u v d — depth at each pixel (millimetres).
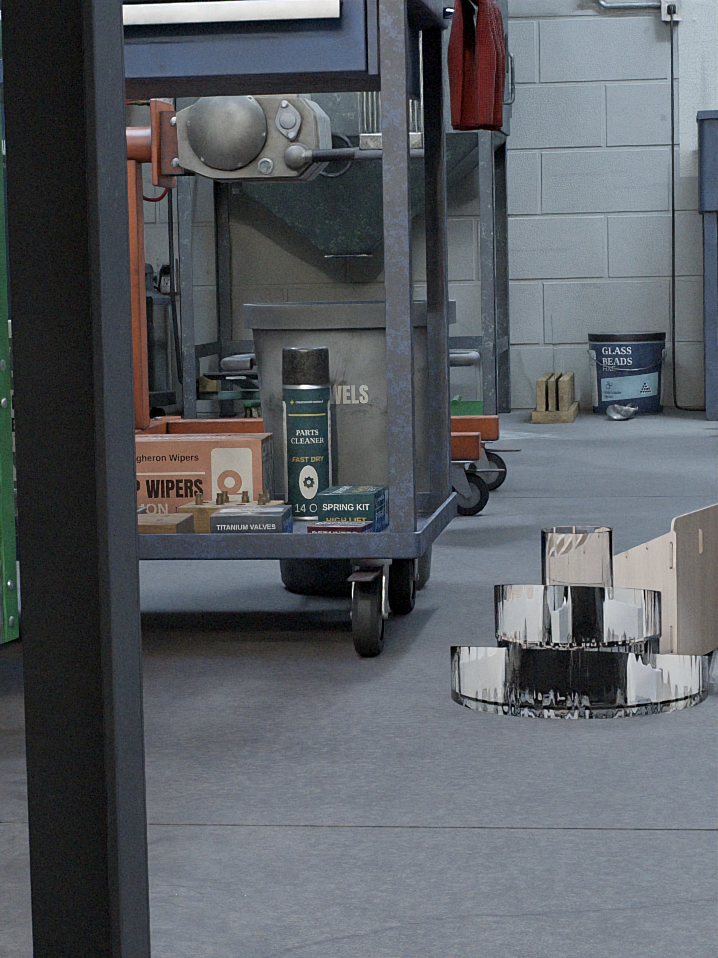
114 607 682
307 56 2832
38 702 718
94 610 713
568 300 7535
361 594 2894
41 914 724
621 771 2247
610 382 7252
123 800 690
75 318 706
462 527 4322
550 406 6973
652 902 1789
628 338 7215
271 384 3469
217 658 2943
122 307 695
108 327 678
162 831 2049
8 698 2699
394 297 2846
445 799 2147
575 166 7494
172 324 7712
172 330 7714
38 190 704
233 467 3246
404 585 3236
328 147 4767
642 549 2749
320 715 2558
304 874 1894
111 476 679
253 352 7605
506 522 4388
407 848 1971
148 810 2129
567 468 5481
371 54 2828
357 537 2871
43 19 699
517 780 2219
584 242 7512
